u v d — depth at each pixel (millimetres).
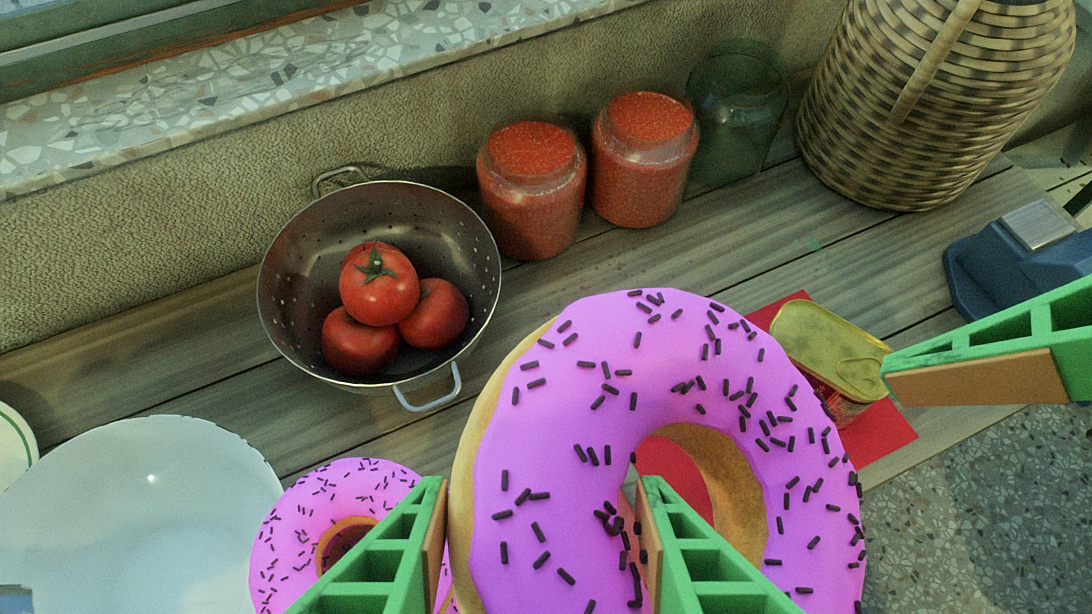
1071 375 121
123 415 610
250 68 536
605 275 689
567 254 700
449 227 646
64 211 556
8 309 612
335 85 531
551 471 129
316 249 639
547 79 674
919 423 620
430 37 556
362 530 406
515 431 132
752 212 729
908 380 135
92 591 529
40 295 615
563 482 129
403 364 634
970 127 618
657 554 119
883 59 613
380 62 541
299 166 626
